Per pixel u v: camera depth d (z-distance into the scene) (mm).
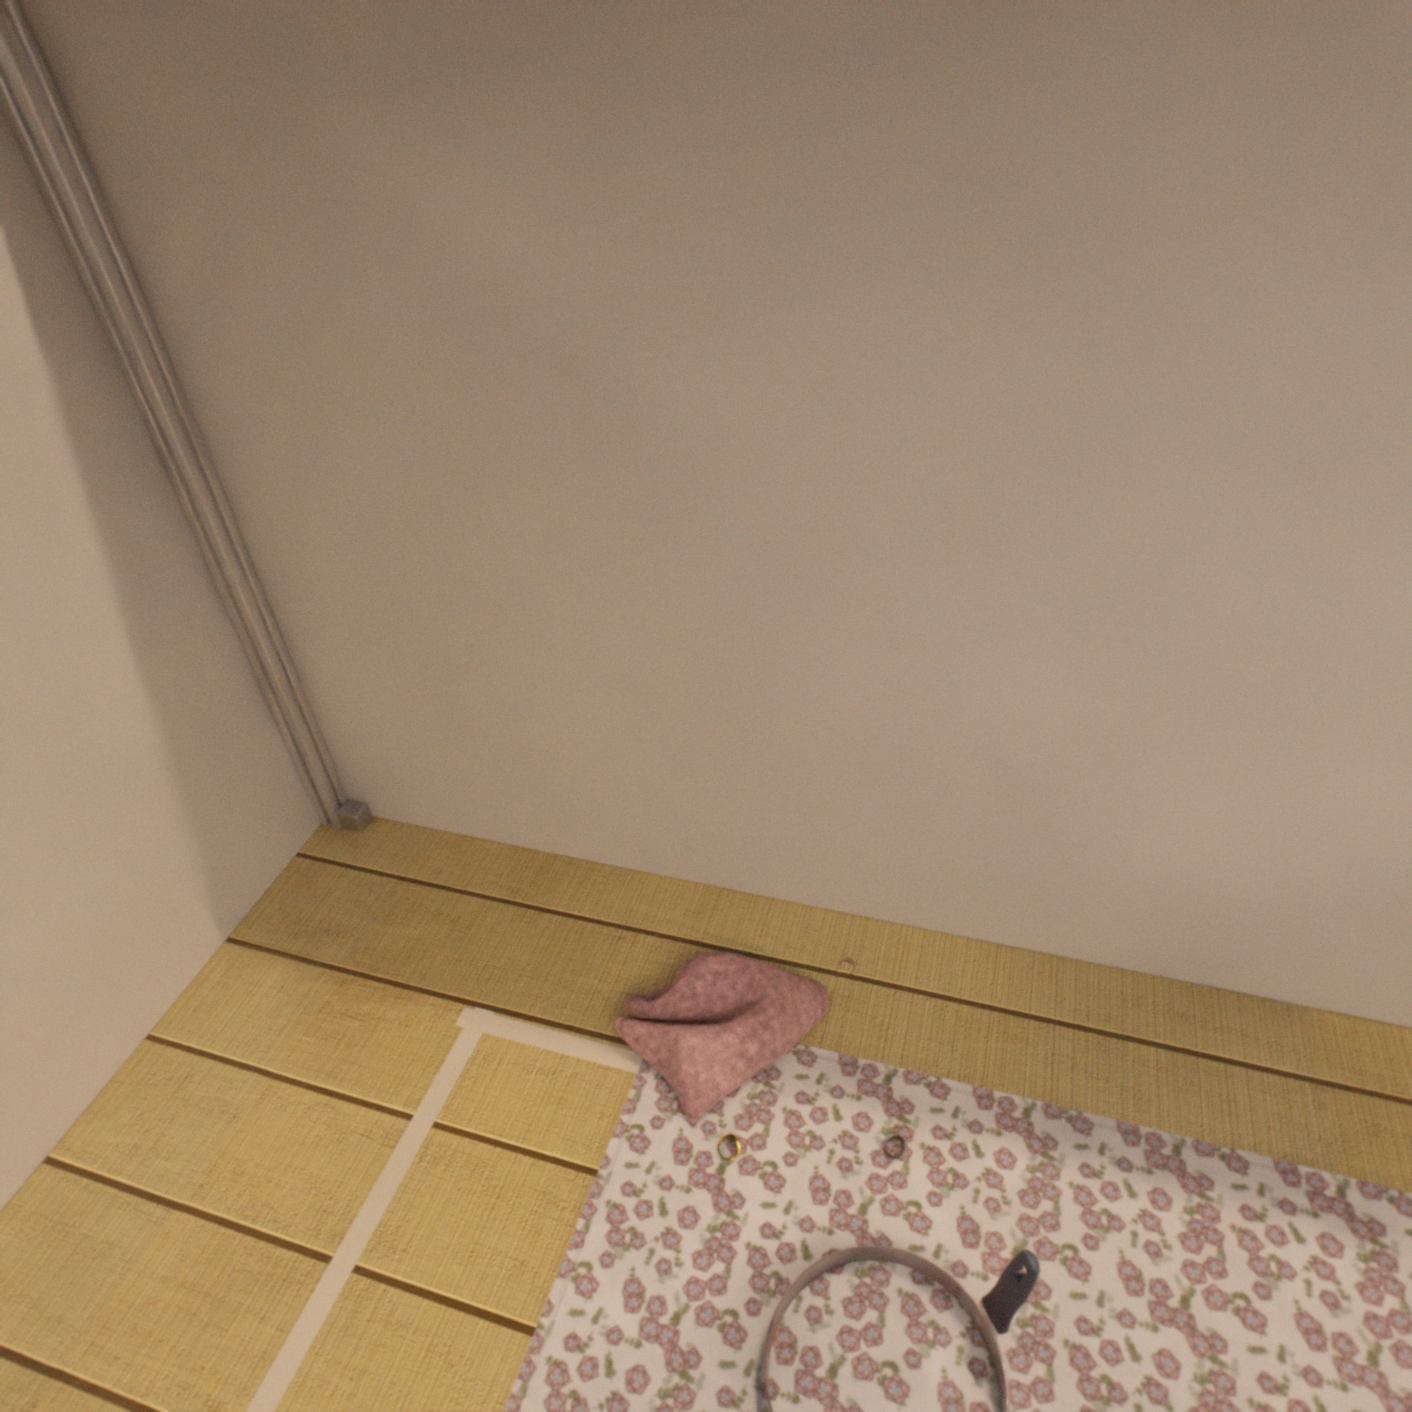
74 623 854
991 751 868
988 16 542
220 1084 957
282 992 1037
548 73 629
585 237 689
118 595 892
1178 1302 757
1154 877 902
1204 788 823
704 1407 724
